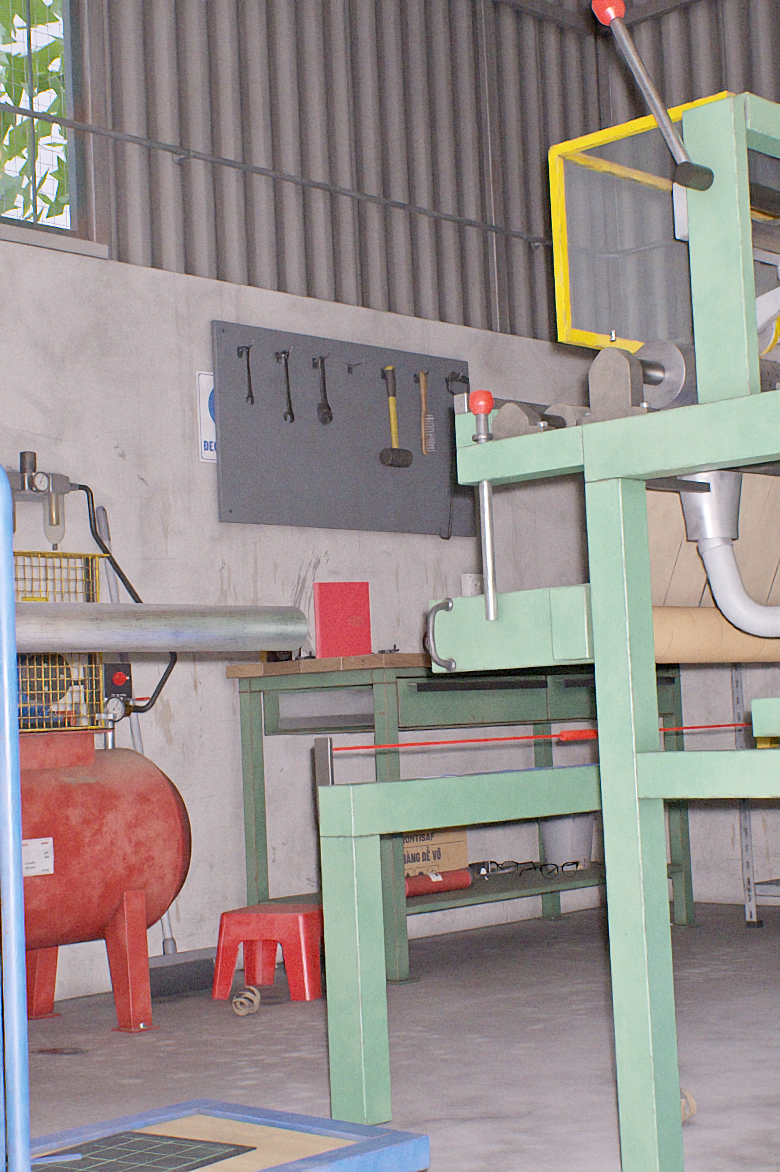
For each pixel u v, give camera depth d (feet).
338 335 18.681
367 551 18.725
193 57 17.628
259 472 17.634
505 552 20.302
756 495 10.660
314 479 18.159
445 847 17.624
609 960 16.535
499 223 20.695
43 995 14.710
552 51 21.721
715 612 10.392
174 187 17.266
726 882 20.763
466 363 19.972
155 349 16.926
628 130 8.588
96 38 16.729
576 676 17.777
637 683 8.153
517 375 20.710
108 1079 11.977
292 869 17.620
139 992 13.893
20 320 15.866
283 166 18.420
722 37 21.058
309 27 18.818
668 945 8.156
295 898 17.078
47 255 16.132
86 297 16.402
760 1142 9.472
